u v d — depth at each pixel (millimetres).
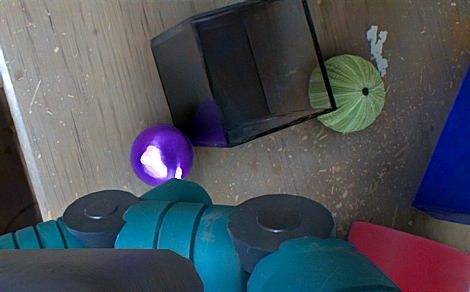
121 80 369
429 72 431
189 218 151
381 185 419
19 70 353
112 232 156
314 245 129
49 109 357
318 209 143
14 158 643
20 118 354
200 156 383
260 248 133
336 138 410
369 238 360
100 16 366
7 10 351
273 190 396
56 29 359
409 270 338
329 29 409
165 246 148
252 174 392
